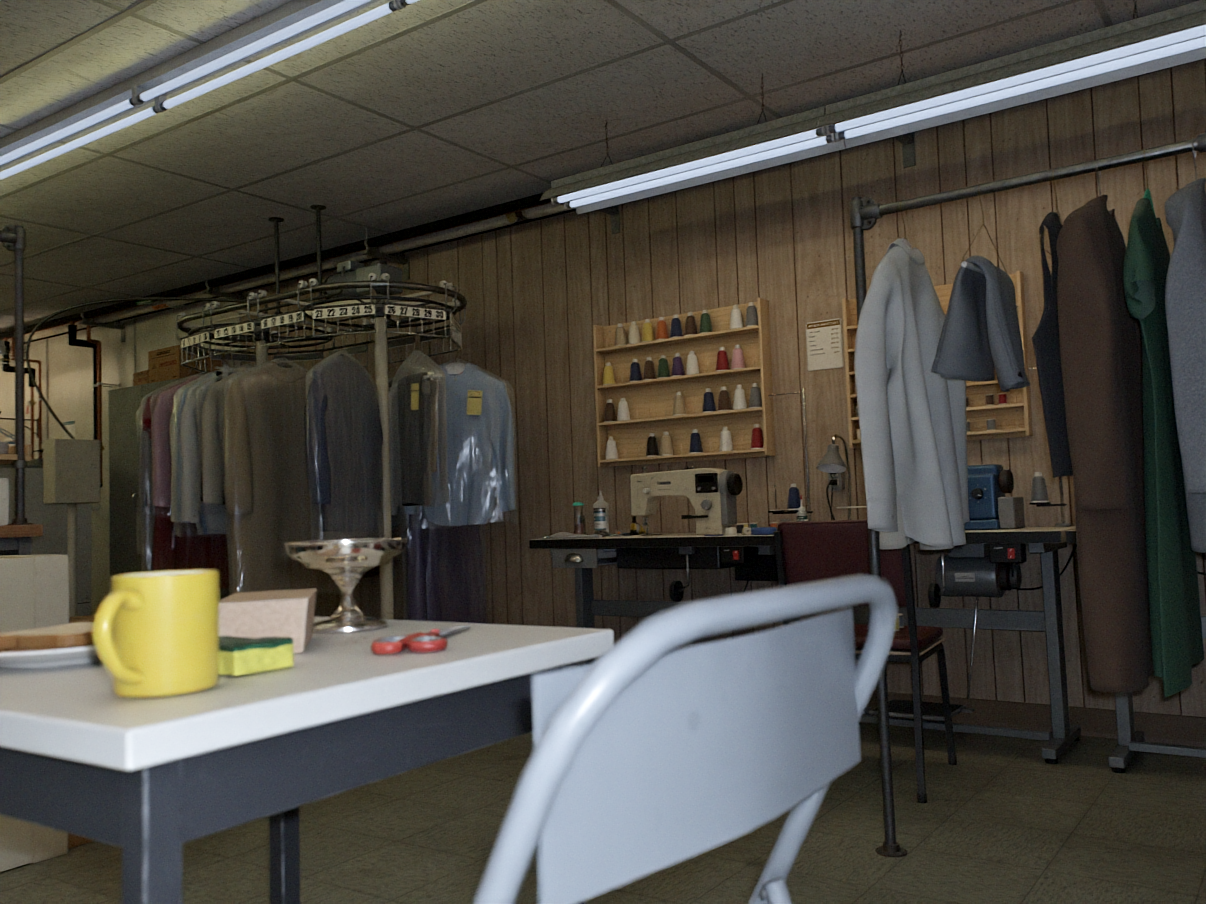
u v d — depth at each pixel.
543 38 3.447
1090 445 2.067
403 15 3.264
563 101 3.980
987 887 2.318
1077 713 3.758
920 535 2.406
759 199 4.559
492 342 5.443
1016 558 3.391
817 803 0.903
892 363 2.427
